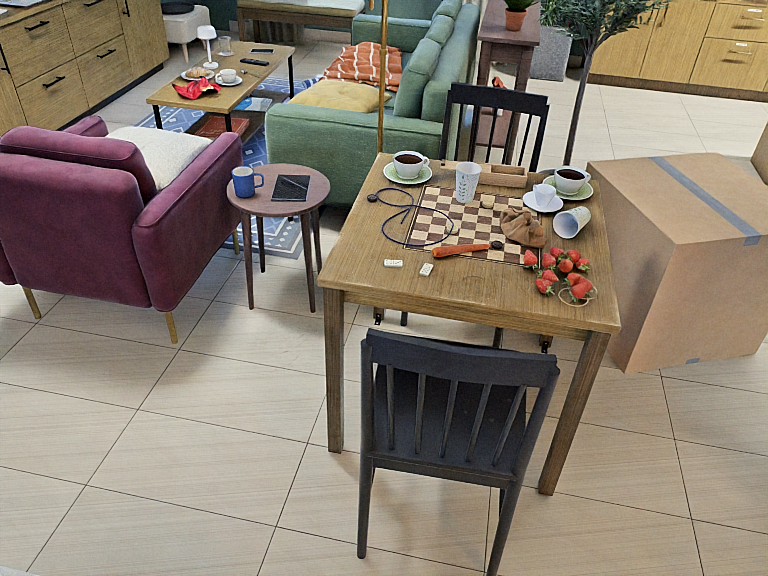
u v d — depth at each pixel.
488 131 3.643
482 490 1.926
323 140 2.743
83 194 1.934
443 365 1.189
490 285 1.559
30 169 1.967
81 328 2.438
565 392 2.271
